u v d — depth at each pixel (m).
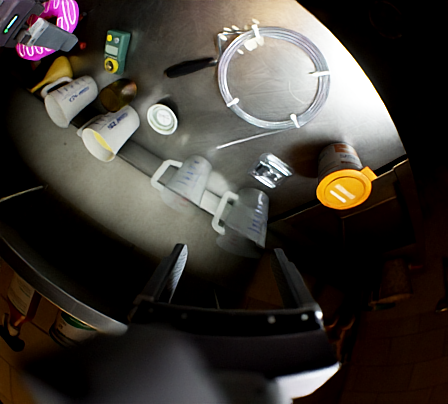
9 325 0.106
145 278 0.453
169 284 0.137
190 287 0.515
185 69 0.314
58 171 0.398
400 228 0.636
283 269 0.156
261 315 0.091
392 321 0.733
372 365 0.619
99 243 0.415
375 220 0.795
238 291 0.599
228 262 0.625
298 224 0.735
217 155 0.527
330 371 0.050
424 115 0.699
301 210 0.610
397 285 0.571
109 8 0.204
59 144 0.417
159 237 0.525
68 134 0.445
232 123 0.427
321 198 0.380
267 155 0.475
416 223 0.452
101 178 0.480
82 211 0.414
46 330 0.220
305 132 0.385
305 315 0.088
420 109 0.691
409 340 0.517
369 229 0.806
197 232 0.605
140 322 0.077
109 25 0.245
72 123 0.454
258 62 0.292
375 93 0.248
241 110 0.377
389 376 0.442
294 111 0.354
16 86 0.301
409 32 0.353
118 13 0.220
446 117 0.571
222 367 0.057
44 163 0.371
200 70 0.334
